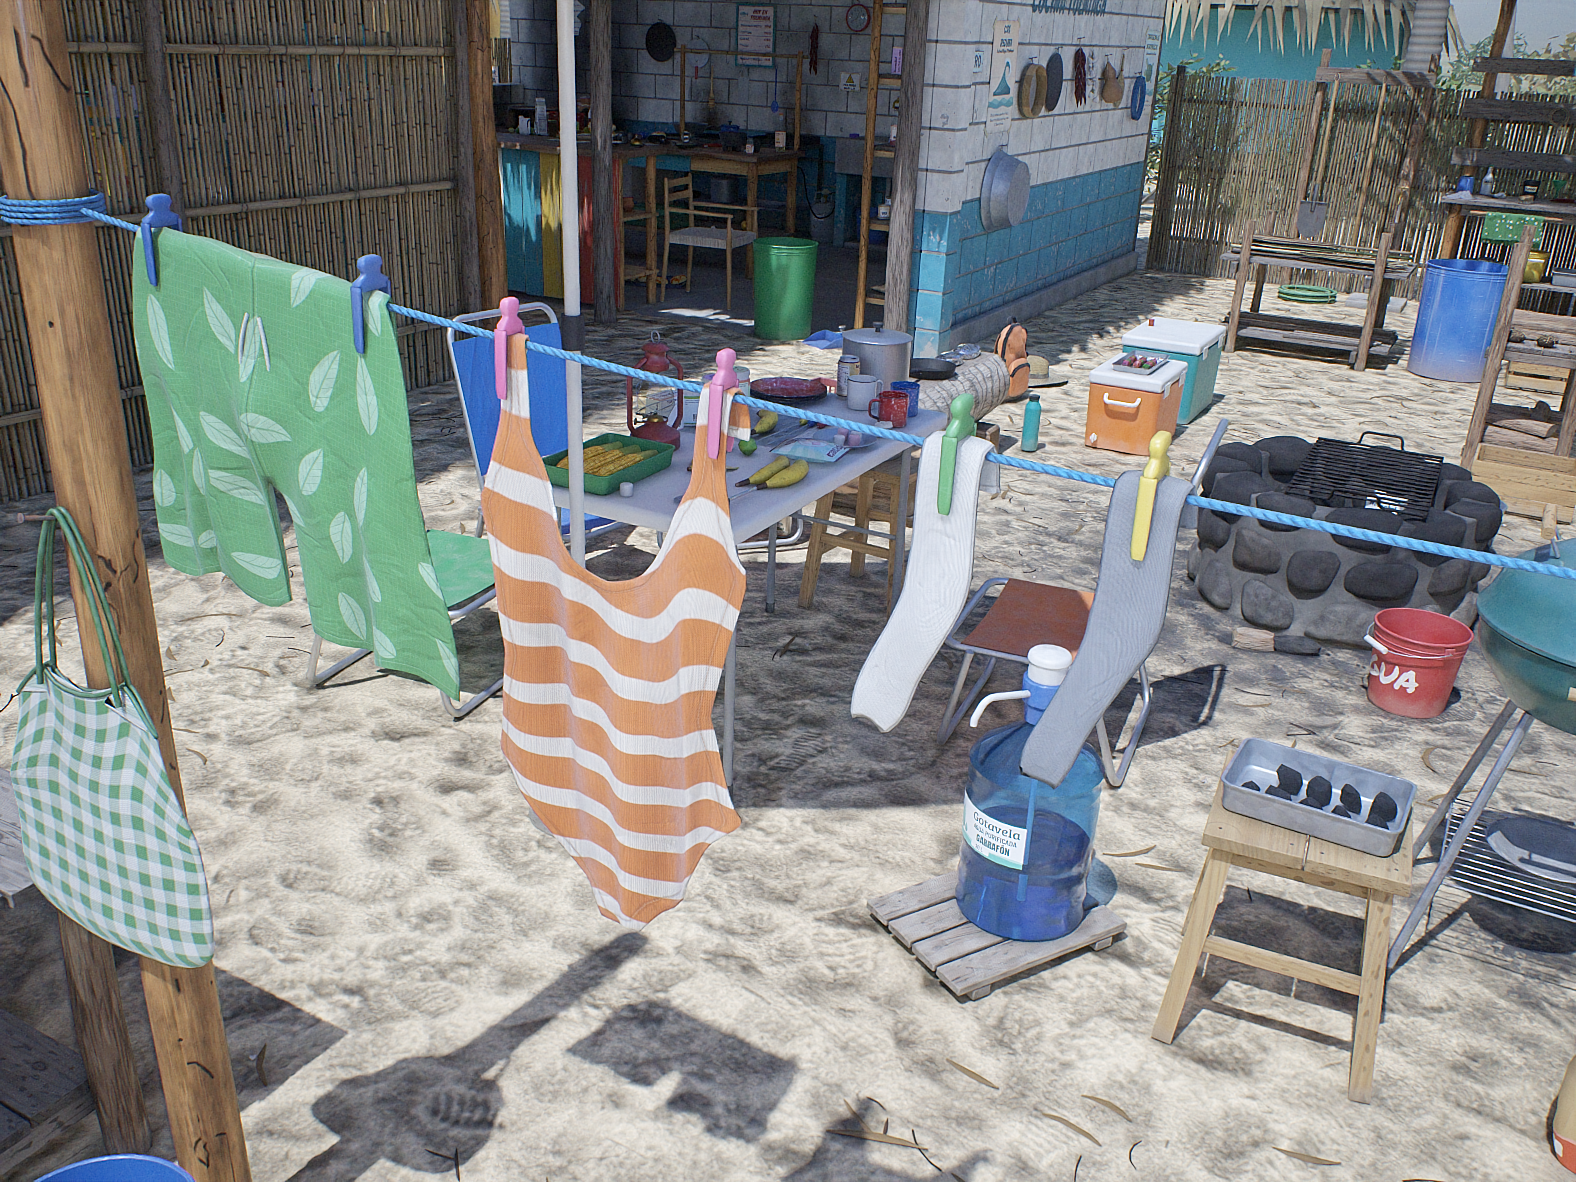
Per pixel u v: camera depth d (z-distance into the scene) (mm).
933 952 2663
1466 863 3122
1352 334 8147
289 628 4033
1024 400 6904
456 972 2623
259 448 1348
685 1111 2309
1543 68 9146
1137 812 3264
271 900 2811
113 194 5014
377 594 1336
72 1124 2125
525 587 1256
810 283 7900
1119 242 10591
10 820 1982
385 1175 2161
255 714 3540
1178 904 2925
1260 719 3744
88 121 4876
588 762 1286
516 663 1291
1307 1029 2564
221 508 1430
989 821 2639
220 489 1420
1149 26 10007
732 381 1079
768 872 2979
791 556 4746
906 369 4069
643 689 1229
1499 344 5642
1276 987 2677
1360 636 4153
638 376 1117
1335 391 7348
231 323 1327
